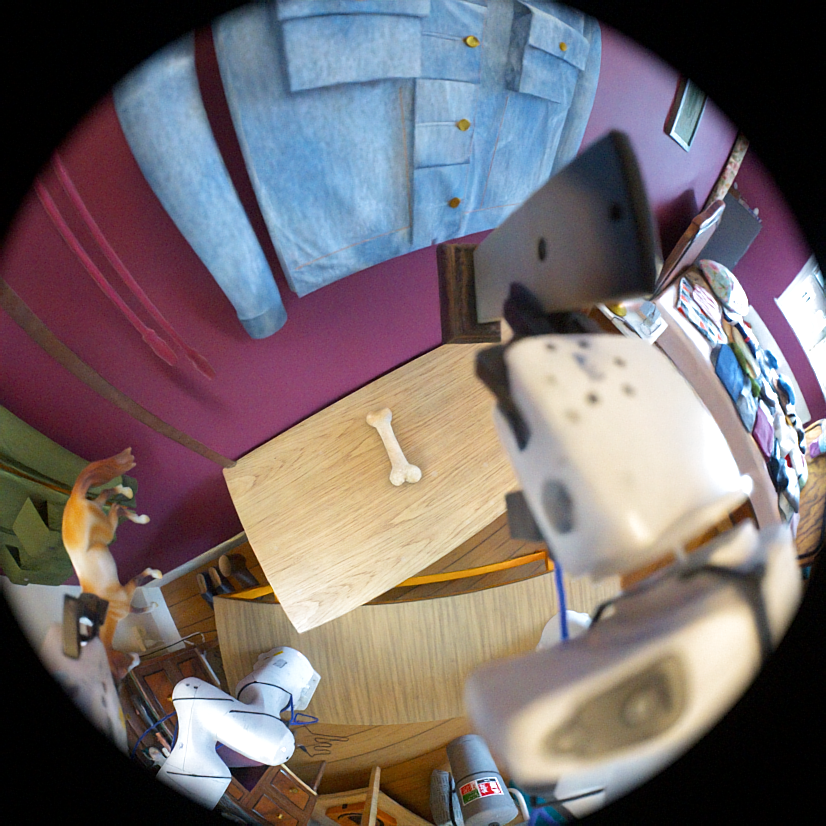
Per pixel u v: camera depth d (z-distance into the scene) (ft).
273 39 0.192
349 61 0.314
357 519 1.895
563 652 0.194
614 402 0.277
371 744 2.510
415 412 2.226
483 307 0.900
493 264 0.730
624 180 0.186
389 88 0.474
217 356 1.283
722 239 3.757
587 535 0.232
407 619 2.043
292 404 2.037
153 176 0.364
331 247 0.935
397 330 2.049
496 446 2.109
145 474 1.508
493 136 0.762
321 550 1.799
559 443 0.276
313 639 1.937
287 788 1.173
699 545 3.611
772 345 3.823
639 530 0.188
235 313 1.162
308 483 1.995
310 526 1.867
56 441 0.761
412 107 0.558
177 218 0.519
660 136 1.103
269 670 1.442
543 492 0.316
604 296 0.299
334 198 0.761
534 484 0.329
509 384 0.389
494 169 0.928
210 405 1.510
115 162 0.303
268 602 2.120
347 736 2.578
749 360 3.091
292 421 2.217
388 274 1.540
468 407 2.243
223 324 1.164
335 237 0.906
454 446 2.112
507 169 0.944
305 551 1.792
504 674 0.182
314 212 0.769
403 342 2.223
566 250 0.362
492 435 2.145
